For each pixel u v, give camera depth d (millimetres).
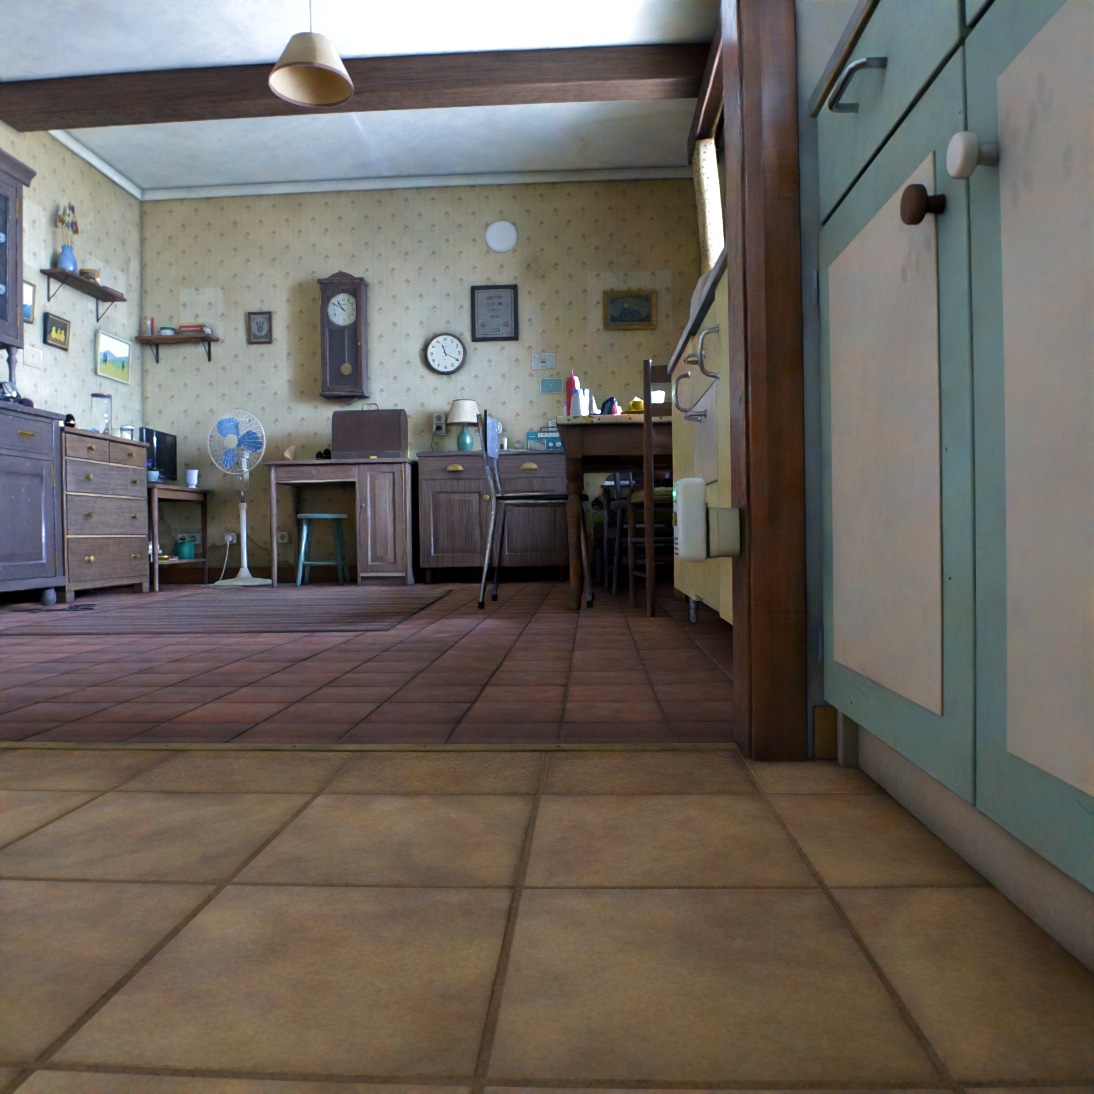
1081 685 497
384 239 5470
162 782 1041
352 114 4603
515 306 5420
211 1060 480
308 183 5468
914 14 732
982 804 634
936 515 709
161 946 620
